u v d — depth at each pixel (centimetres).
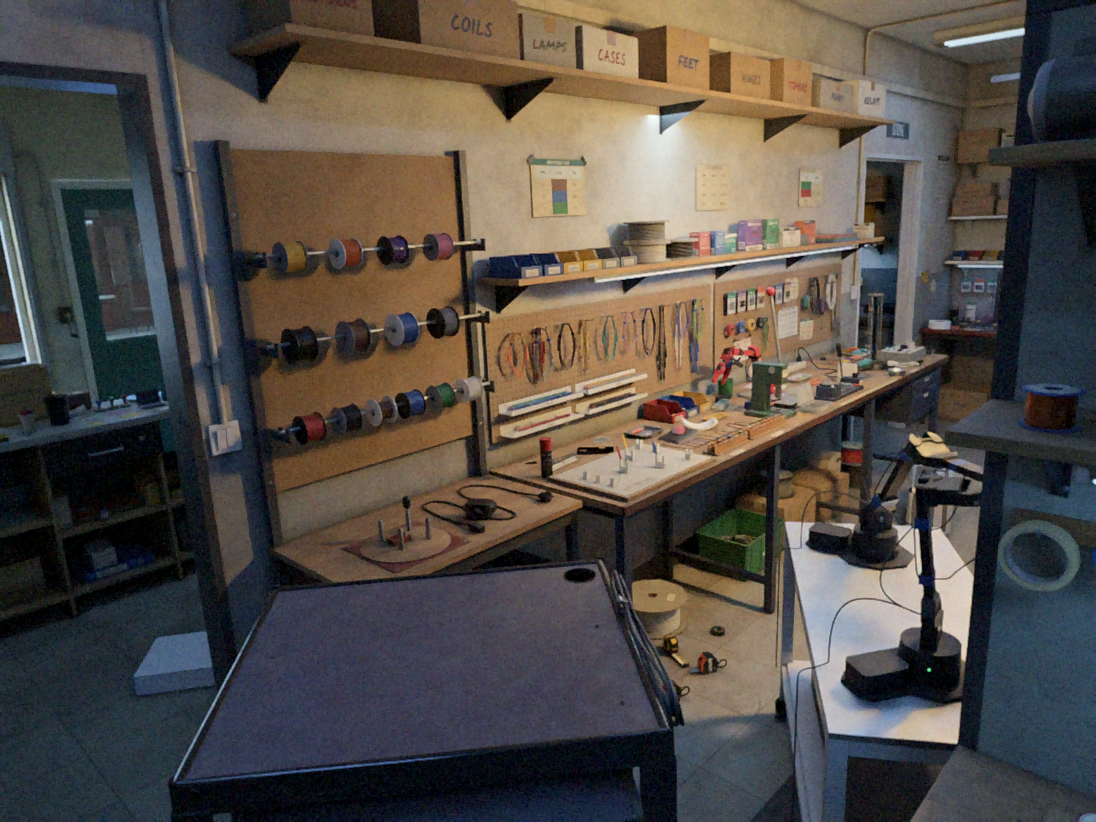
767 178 411.6
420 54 213.5
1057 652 117.6
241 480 220.9
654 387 359.8
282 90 214.4
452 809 105.6
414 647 129.7
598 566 156.0
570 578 159.5
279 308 220.0
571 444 319.2
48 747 274.6
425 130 250.5
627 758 105.2
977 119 617.4
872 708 160.5
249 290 213.0
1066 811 115.1
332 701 115.9
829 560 229.1
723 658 311.4
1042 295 109.5
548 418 305.6
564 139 297.1
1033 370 112.2
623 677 118.6
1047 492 114.2
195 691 304.8
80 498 410.0
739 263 377.7
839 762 155.0
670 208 352.4
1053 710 119.7
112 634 351.8
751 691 289.1
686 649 319.0
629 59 281.3
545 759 103.8
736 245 397.9
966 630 188.1
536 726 108.0
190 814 99.7
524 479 278.5
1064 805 116.2
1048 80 93.2
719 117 371.3
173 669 305.8
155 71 190.5
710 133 367.6
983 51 561.4
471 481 278.9
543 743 103.7
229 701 117.0
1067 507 112.8
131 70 186.7
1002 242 623.0
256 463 223.6
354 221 233.7
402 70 234.1
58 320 538.1
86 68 179.8
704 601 357.9
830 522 441.3
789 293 437.0
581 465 286.2
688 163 357.9
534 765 103.9
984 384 653.6
